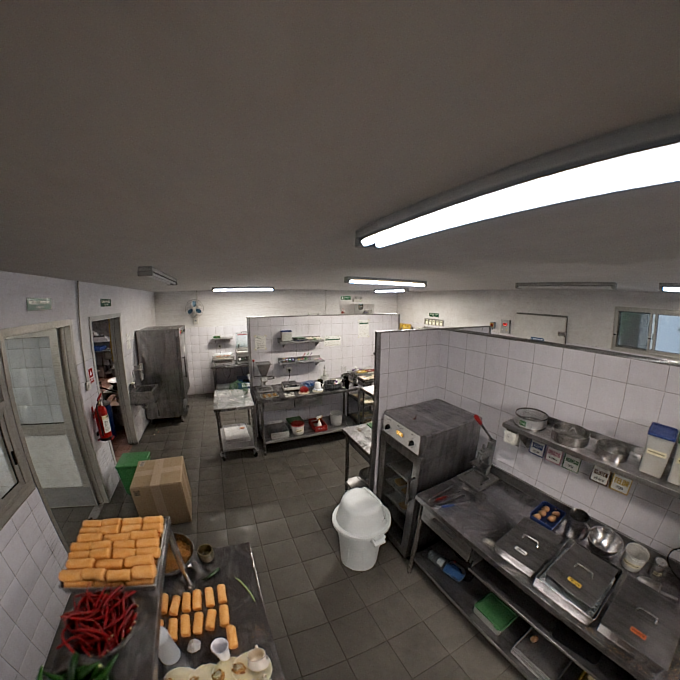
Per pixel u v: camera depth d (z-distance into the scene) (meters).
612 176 0.280
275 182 0.583
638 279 1.560
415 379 2.294
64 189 0.426
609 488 1.011
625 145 0.236
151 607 0.510
